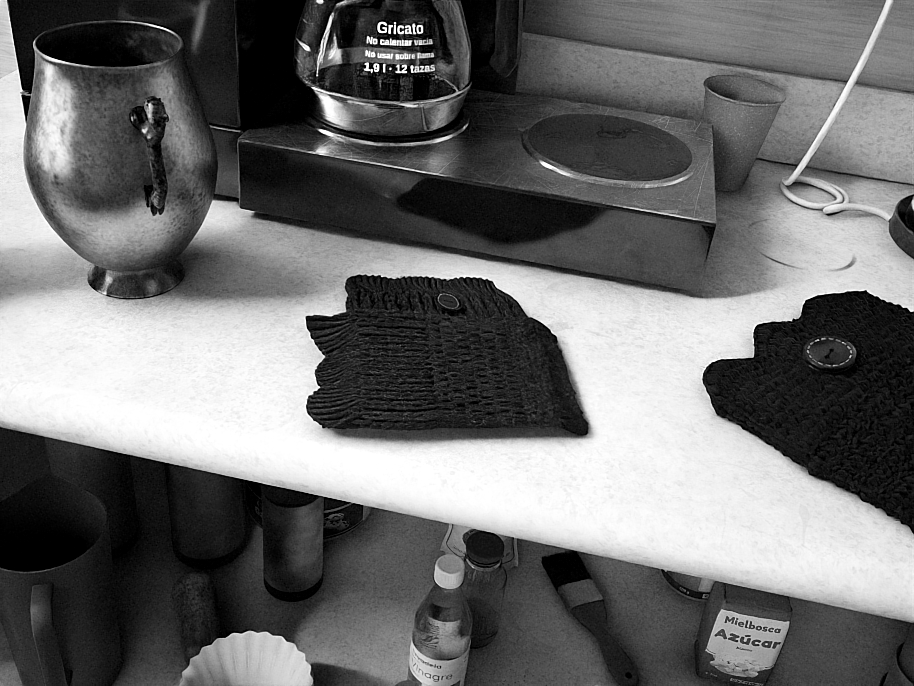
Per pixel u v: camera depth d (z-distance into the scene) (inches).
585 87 43.89
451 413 25.77
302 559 47.74
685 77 42.76
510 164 33.78
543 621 49.91
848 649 50.28
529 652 48.23
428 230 33.76
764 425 26.94
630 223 32.10
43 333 28.15
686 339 31.13
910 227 38.33
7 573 37.82
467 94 39.07
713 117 39.24
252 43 33.62
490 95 39.22
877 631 51.47
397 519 54.94
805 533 24.25
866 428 27.26
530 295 32.47
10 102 41.60
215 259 32.47
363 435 25.75
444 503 24.65
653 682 47.45
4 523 41.16
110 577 41.52
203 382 26.97
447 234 33.69
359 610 49.39
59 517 43.22
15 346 27.51
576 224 32.51
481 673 46.94
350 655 47.09
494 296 31.38
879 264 36.75
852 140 42.80
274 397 26.72
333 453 25.13
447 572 39.79
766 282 34.75
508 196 32.45
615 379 28.94
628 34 42.94
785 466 26.34
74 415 25.78
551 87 44.20
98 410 25.77
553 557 53.12
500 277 33.27
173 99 27.02
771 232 38.14
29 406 25.92
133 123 26.16
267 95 35.99
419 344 28.06
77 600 39.71
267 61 35.33
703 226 31.64
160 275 30.40
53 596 38.85
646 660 48.50
